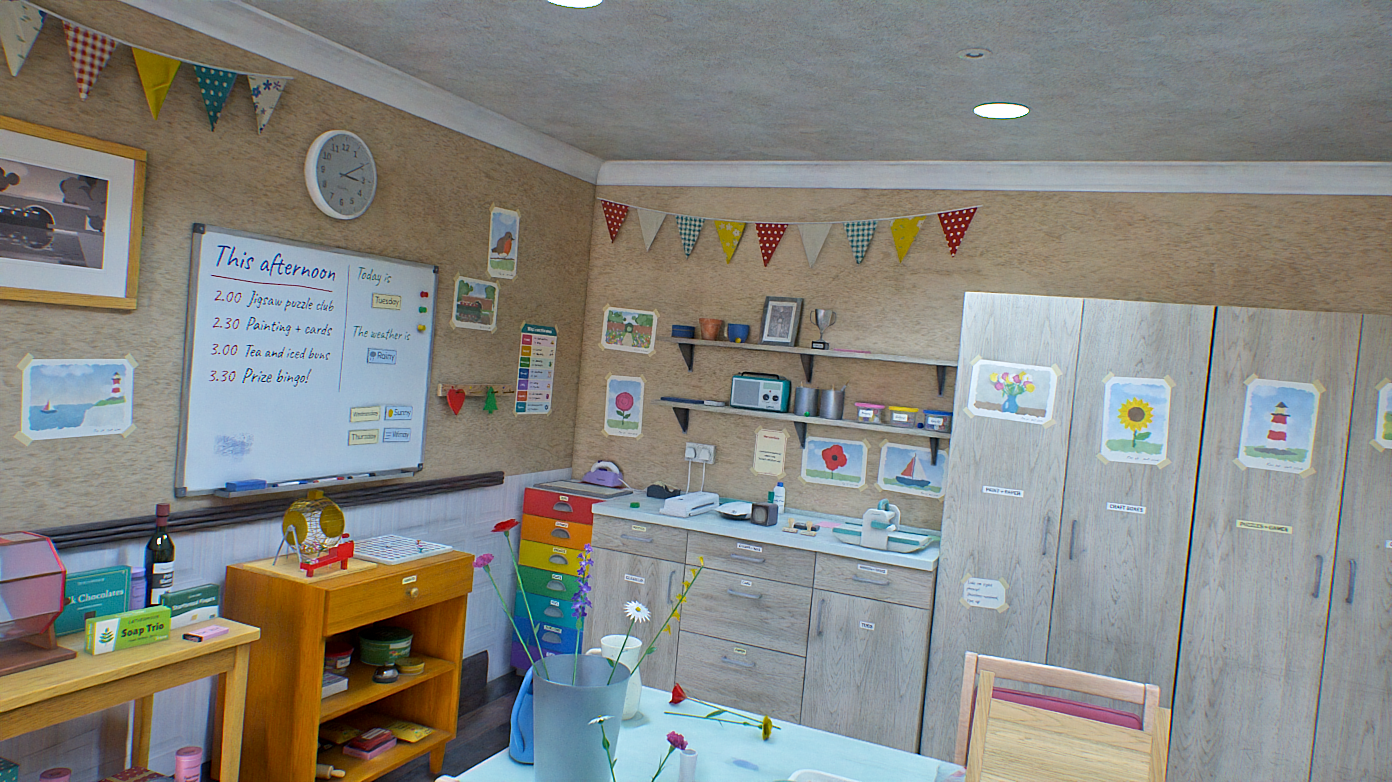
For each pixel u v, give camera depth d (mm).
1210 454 3334
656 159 4647
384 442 3691
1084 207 3990
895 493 4304
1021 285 4090
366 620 3040
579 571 1956
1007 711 1556
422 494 3908
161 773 2961
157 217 2773
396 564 3272
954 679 3683
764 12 2542
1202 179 3796
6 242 2401
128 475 2769
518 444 4528
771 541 3907
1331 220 3638
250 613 3018
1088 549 3492
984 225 4152
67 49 2502
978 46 2655
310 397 3337
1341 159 3507
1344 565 3175
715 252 4663
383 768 3218
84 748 2728
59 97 2495
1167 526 3388
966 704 2382
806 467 4472
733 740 2186
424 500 3955
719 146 4230
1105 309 3472
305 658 2924
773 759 2102
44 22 2444
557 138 4368
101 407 2676
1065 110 3198
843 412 4402
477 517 4293
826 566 3833
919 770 2113
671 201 4760
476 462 4248
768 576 3932
